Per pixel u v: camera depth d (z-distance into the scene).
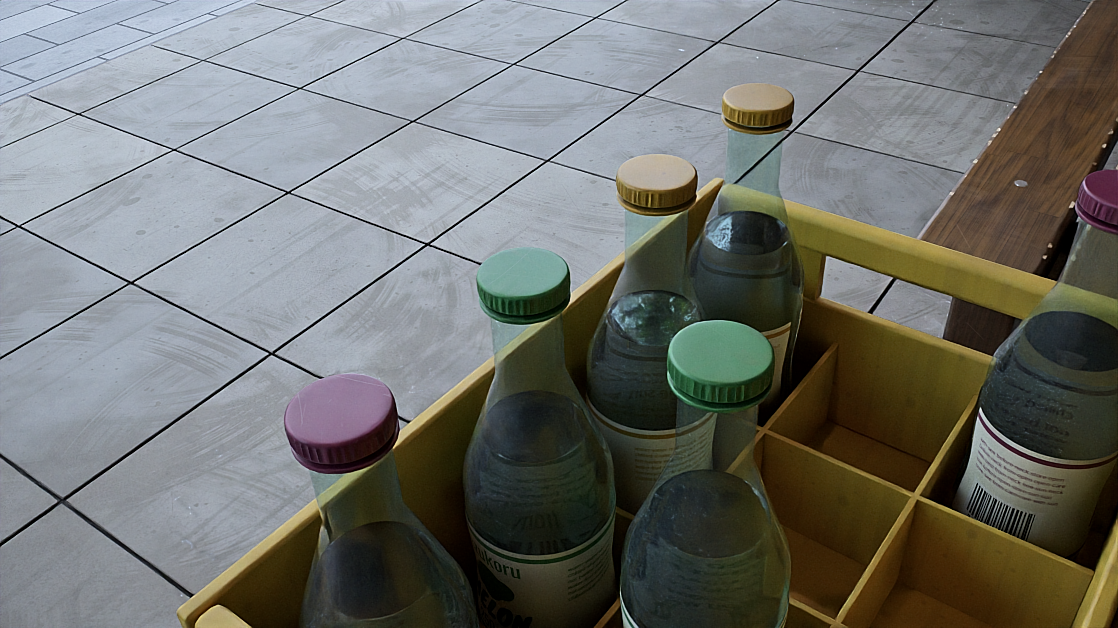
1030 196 0.636
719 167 1.578
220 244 1.461
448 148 1.678
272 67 2.012
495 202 1.521
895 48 1.940
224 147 1.723
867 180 1.522
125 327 1.302
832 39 1.991
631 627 0.330
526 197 1.529
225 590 0.305
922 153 1.585
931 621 0.427
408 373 1.197
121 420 1.151
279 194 1.576
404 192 1.561
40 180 1.657
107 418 1.155
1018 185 0.647
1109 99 0.746
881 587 0.415
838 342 0.500
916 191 1.489
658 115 1.742
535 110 1.784
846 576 0.448
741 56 1.941
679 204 0.359
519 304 0.303
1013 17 2.048
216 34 2.188
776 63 1.905
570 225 1.456
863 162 1.569
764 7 2.157
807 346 0.514
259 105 1.862
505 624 0.383
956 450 0.458
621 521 0.416
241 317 1.308
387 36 2.122
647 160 0.369
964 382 0.465
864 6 2.135
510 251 0.322
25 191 1.628
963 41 1.954
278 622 0.331
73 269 1.424
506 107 1.800
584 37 2.062
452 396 0.373
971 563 0.412
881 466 0.503
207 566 0.969
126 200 1.585
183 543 0.994
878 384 0.498
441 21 2.181
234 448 1.104
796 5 2.159
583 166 1.602
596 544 0.360
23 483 1.074
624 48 2.002
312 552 0.333
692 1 2.209
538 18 2.167
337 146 1.704
